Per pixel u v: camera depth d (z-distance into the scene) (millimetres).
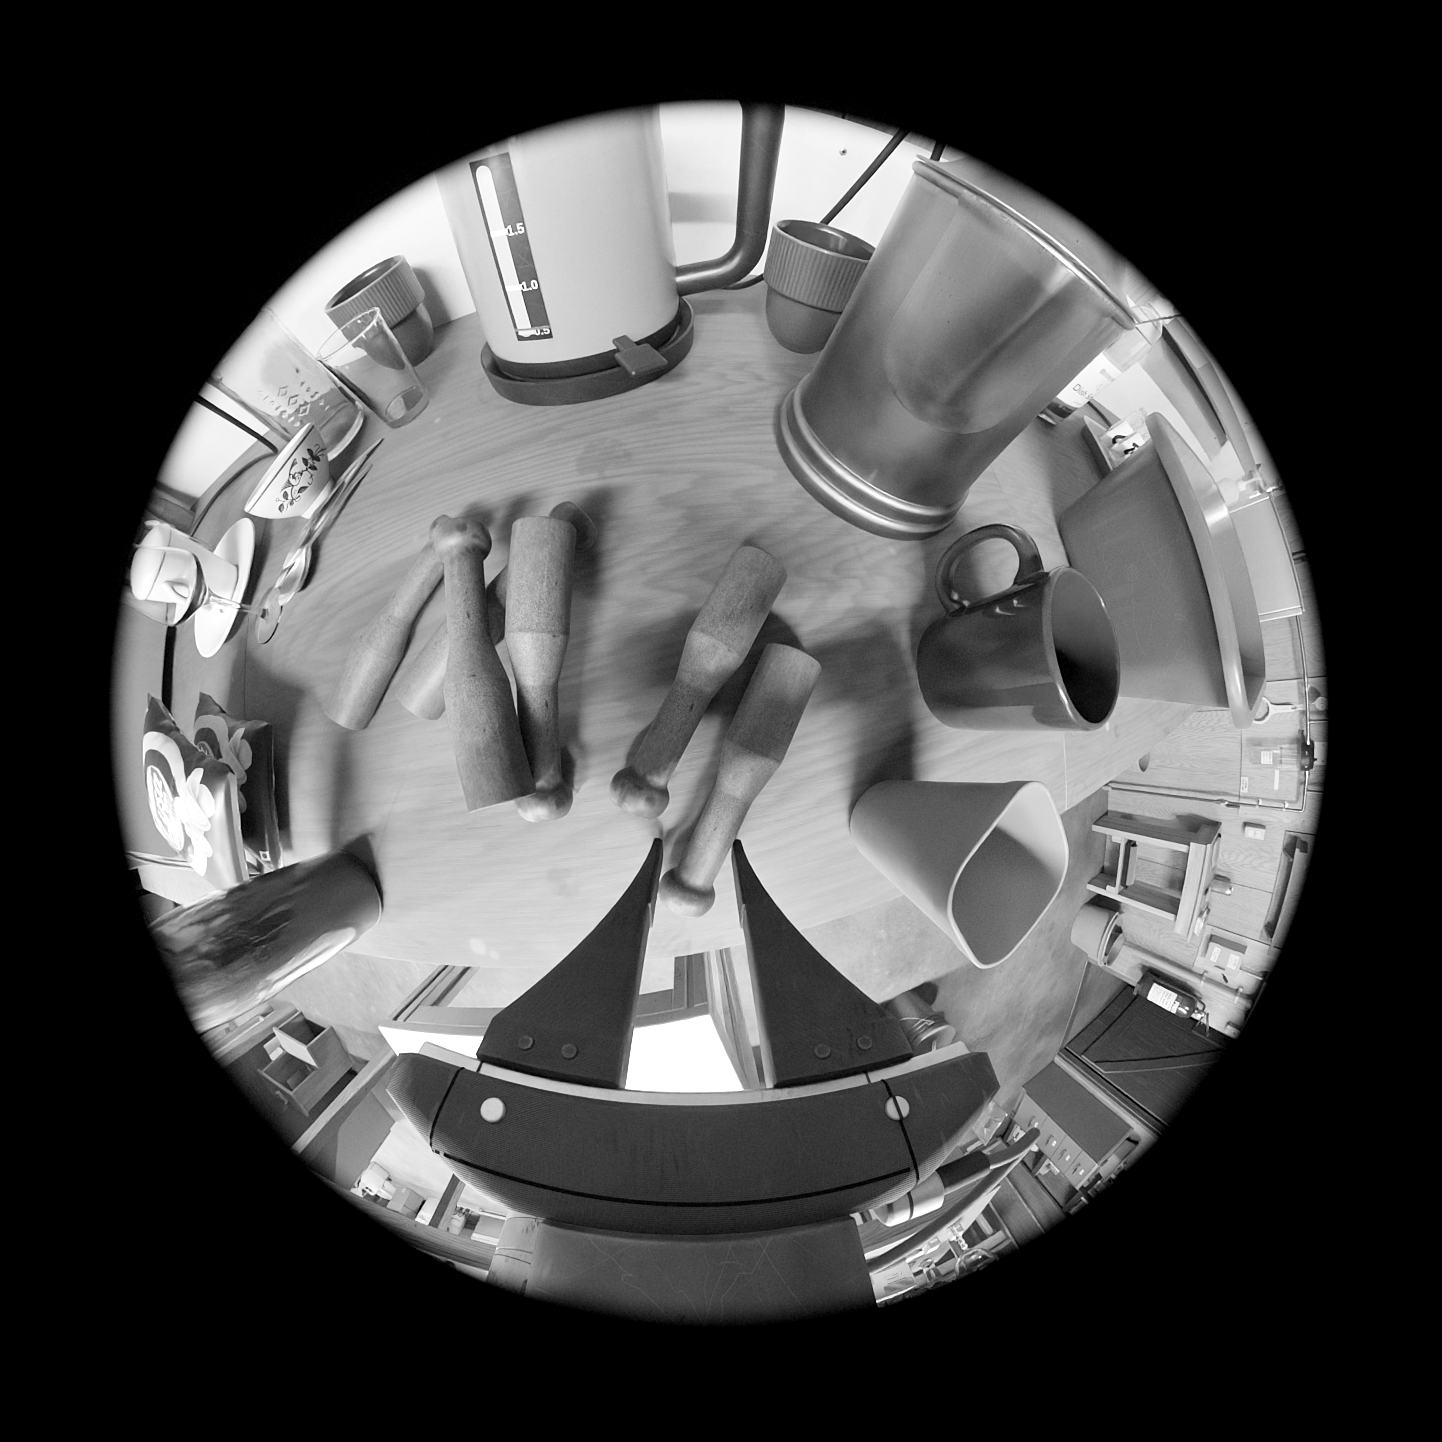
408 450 163
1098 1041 1092
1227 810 559
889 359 94
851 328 97
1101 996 1313
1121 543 151
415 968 919
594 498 176
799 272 116
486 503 169
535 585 125
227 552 122
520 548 121
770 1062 61
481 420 170
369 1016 855
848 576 189
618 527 177
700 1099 51
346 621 156
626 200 60
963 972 1153
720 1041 251
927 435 116
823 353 126
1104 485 150
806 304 139
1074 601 118
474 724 113
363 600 158
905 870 114
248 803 111
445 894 159
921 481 144
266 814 122
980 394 81
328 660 153
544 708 140
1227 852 526
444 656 137
